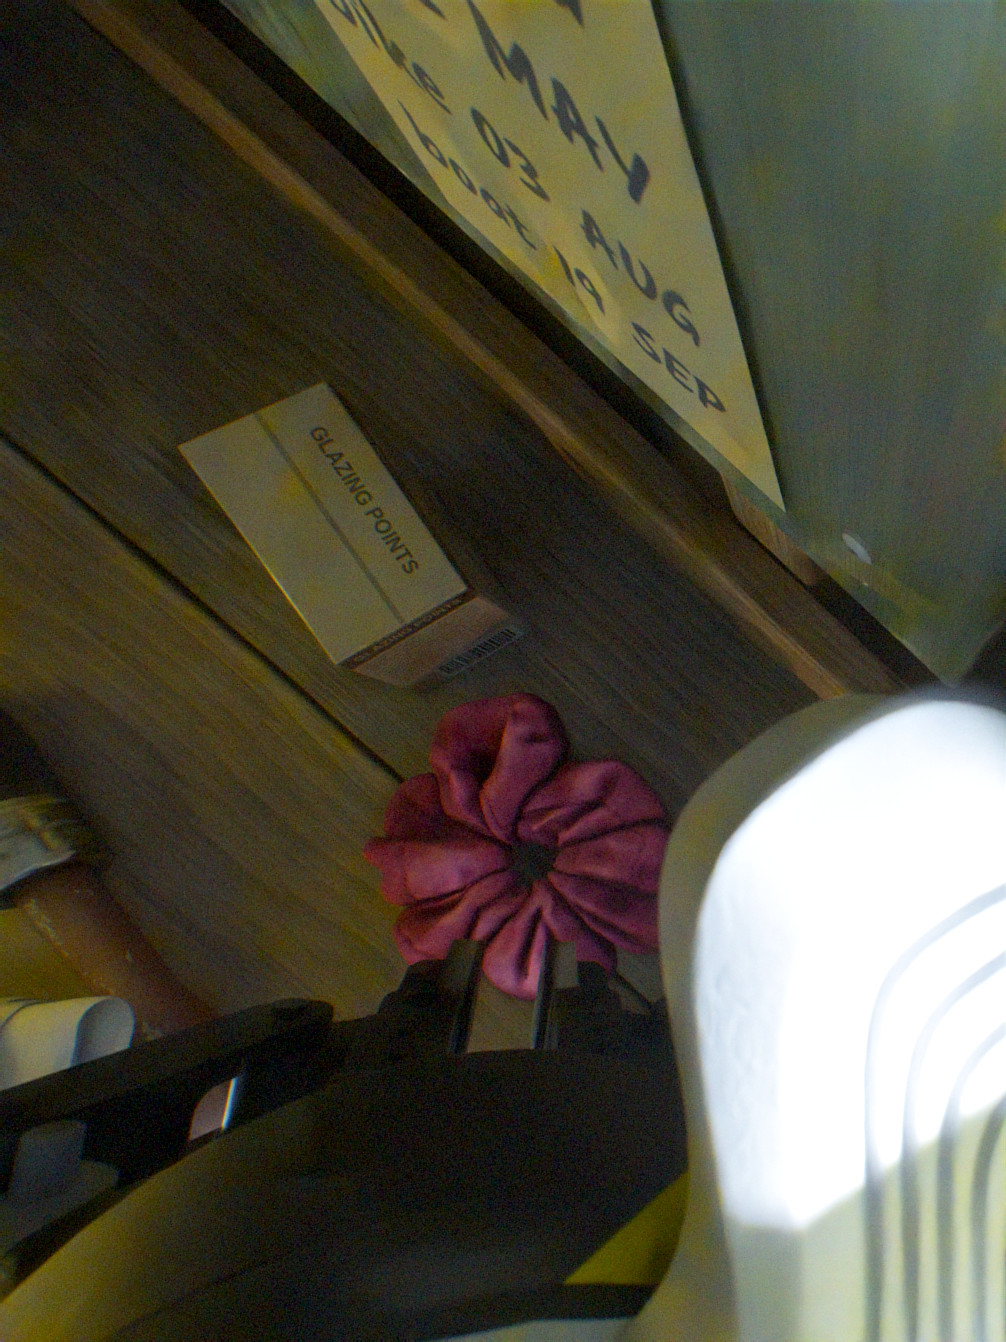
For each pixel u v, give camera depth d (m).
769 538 0.274
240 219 0.351
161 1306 0.055
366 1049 0.123
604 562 0.360
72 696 0.319
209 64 0.275
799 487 0.155
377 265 0.290
